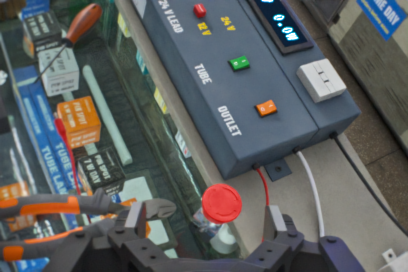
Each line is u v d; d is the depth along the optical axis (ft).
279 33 2.004
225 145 1.715
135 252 0.642
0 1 1.848
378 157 6.275
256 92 1.838
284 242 0.739
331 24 6.658
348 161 1.953
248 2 2.054
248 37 1.966
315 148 2.026
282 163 1.931
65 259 0.636
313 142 1.979
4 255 1.424
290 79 1.925
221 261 0.682
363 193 1.990
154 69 1.969
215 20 1.956
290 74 1.937
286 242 0.739
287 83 1.909
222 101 1.768
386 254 1.867
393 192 6.071
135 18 2.069
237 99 1.794
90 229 1.556
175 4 1.932
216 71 1.827
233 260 0.687
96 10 2.001
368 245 1.874
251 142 1.720
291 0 7.260
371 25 6.041
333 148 2.056
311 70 1.916
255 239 1.741
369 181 2.031
